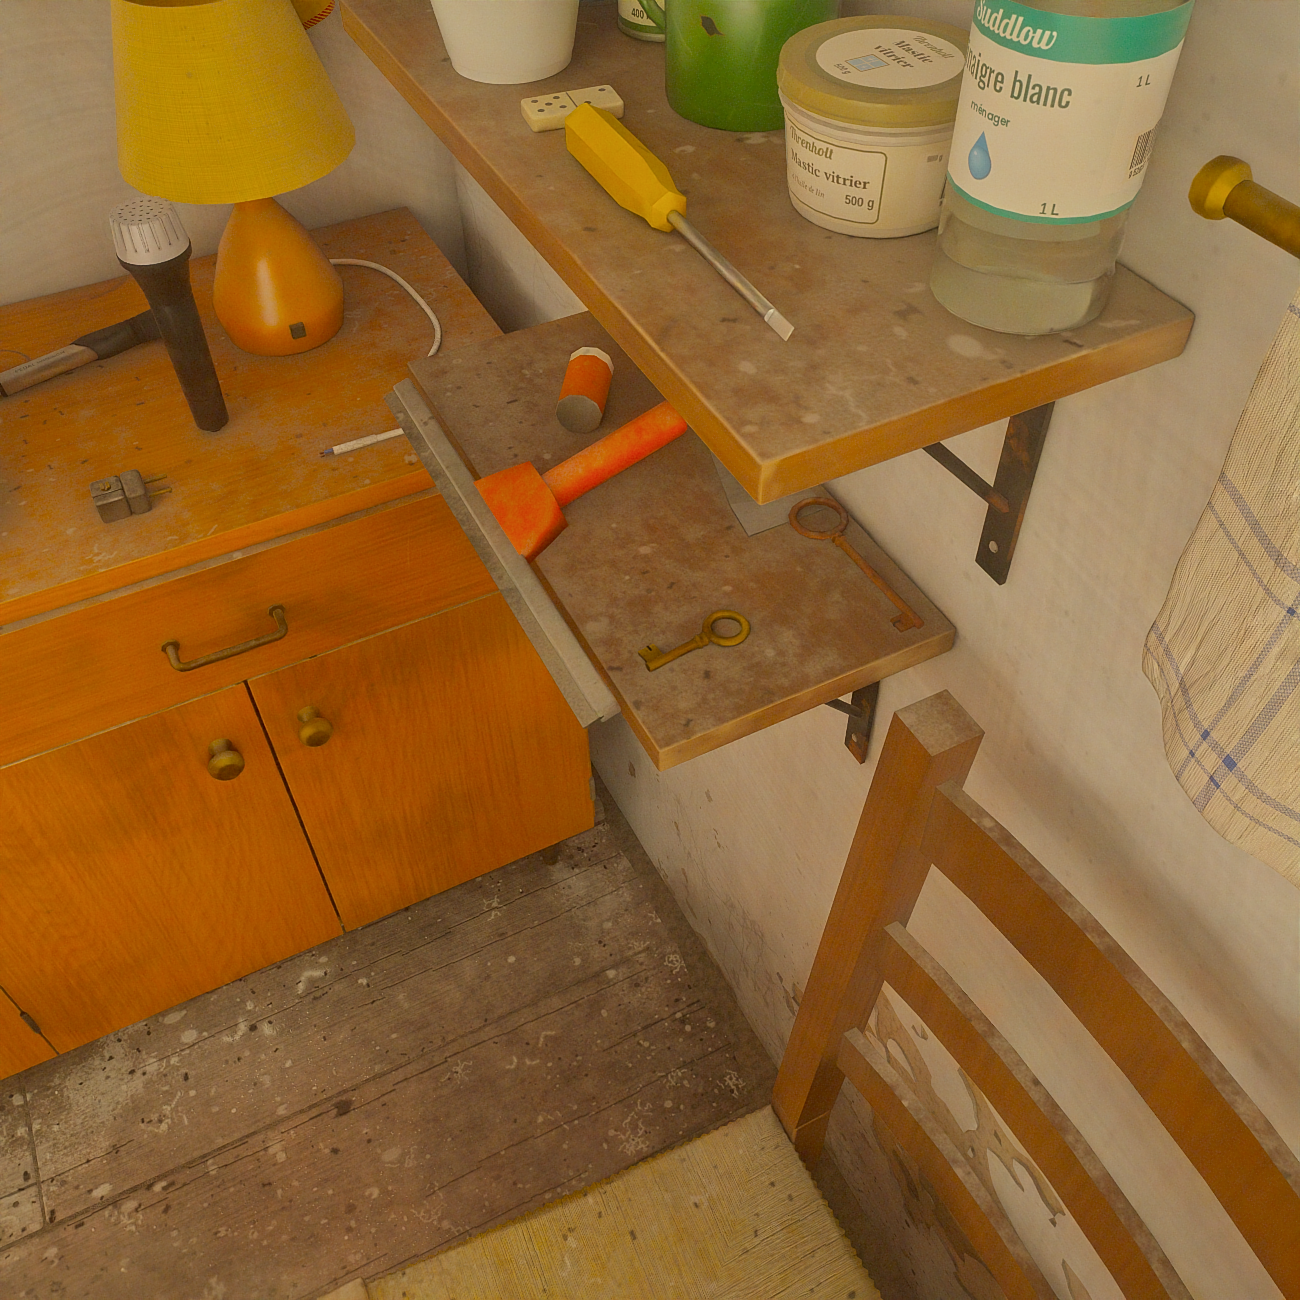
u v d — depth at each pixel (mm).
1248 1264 687
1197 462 515
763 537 783
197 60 926
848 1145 1281
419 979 1517
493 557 772
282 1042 1464
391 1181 1353
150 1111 1410
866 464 450
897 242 524
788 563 767
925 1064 1018
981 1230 758
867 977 775
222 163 965
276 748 1153
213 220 1254
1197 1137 553
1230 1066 638
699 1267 874
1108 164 420
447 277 1231
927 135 485
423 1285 864
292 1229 1320
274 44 950
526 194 558
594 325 952
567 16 627
